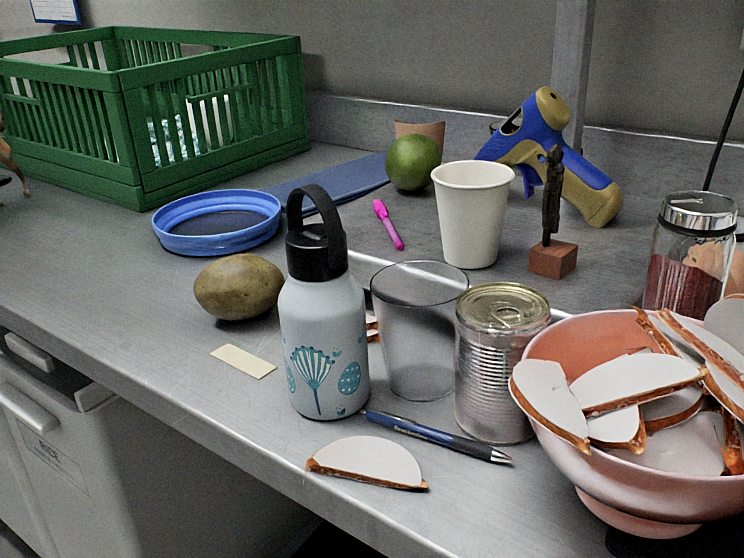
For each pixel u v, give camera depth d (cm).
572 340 50.3
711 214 48.0
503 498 47.5
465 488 48.5
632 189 98.2
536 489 48.1
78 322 73.1
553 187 59.9
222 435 56.3
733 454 38.1
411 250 69.4
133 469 96.5
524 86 105.6
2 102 118.2
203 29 146.4
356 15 120.0
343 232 51.9
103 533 103.1
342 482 49.6
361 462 50.2
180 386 61.5
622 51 94.4
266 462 53.4
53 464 104.8
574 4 77.4
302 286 51.3
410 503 47.5
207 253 86.3
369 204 82.1
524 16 101.1
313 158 124.4
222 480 112.9
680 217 49.0
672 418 40.3
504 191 61.2
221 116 110.7
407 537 45.3
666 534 42.8
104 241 93.3
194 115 106.7
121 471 94.8
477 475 49.6
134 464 96.4
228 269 68.3
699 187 92.3
